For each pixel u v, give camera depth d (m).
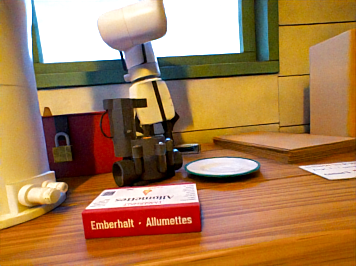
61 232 0.211
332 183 0.277
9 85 0.240
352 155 0.407
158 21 0.403
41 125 0.285
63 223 0.229
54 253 0.178
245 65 0.711
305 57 0.748
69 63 0.714
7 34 0.239
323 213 0.205
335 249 0.175
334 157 0.403
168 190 0.229
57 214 0.254
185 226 0.189
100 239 0.192
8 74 0.240
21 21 0.255
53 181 0.277
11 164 0.242
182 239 0.182
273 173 0.338
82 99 0.671
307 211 0.211
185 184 0.244
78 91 0.667
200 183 0.321
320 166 0.345
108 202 0.209
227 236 0.180
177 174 0.380
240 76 0.726
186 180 0.341
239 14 0.786
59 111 0.666
